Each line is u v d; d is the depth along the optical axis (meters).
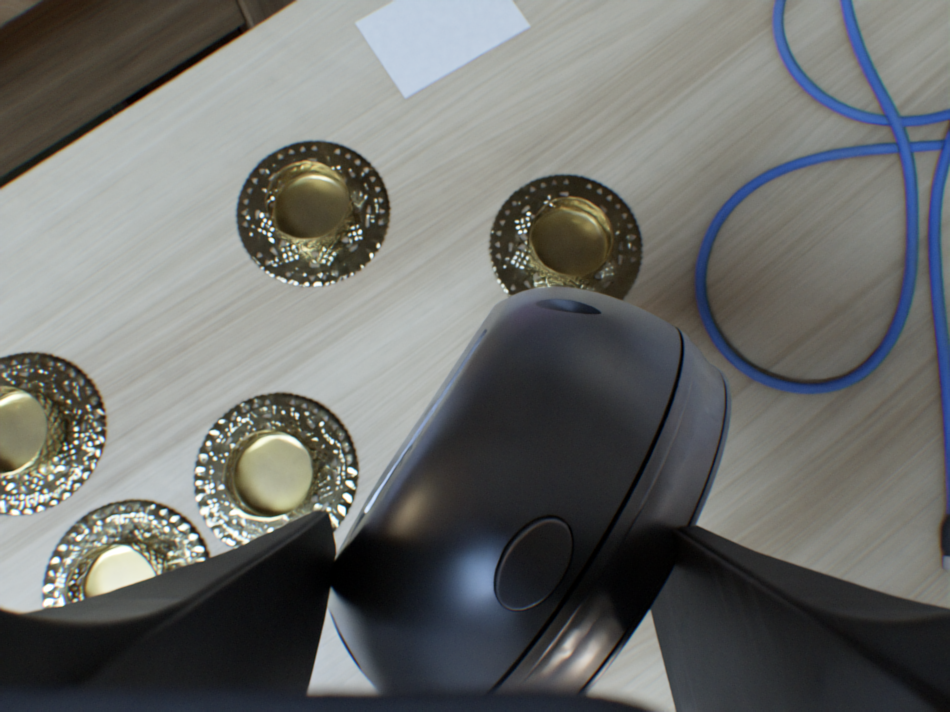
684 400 0.132
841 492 0.394
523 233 0.415
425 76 0.429
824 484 0.395
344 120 0.424
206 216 0.413
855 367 0.406
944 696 0.057
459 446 0.126
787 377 0.404
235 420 0.392
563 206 0.412
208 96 0.425
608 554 0.119
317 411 0.394
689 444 0.129
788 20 0.441
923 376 0.406
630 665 0.377
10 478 0.385
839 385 0.398
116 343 0.400
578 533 0.119
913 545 0.390
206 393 0.396
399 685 0.134
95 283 0.405
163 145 0.420
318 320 0.404
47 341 0.399
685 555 0.117
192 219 0.412
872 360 0.401
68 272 0.406
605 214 0.397
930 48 0.440
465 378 0.134
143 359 0.398
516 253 0.411
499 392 0.128
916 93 0.435
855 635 0.069
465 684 0.125
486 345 0.138
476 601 0.121
